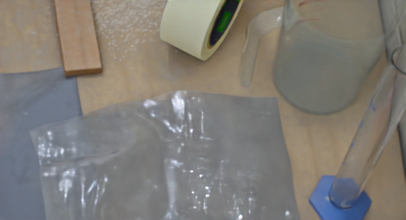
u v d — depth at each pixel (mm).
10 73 1063
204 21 1021
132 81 1078
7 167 1002
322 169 1045
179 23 1033
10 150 1013
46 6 1119
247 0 1158
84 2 1112
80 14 1102
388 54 1146
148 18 1127
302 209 1017
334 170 1046
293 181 1033
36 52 1083
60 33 1085
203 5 1019
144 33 1115
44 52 1085
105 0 1134
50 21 1108
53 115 1041
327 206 1011
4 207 978
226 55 1112
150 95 1070
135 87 1074
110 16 1122
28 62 1075
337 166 1050
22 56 1078
